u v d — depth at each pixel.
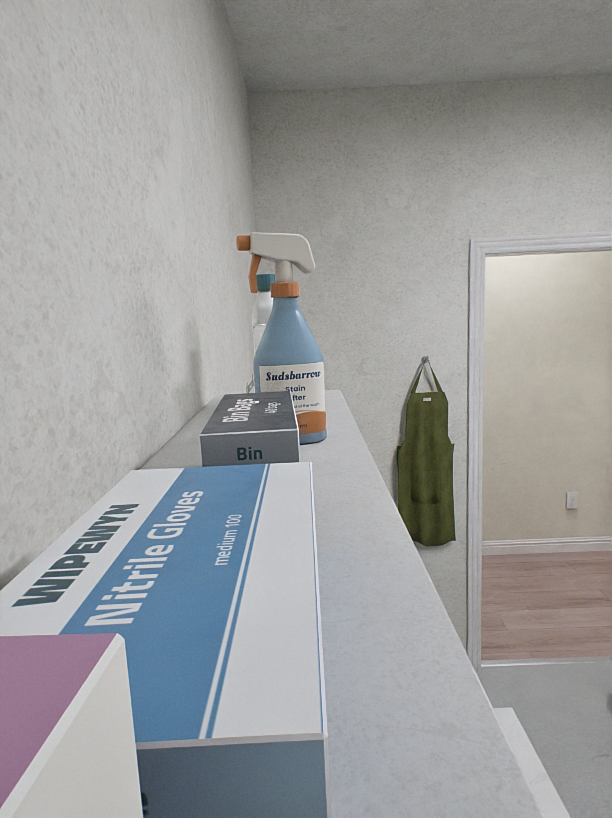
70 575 0.214
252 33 1.780
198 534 0.247
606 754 2.214
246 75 2.085
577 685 2.604
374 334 2.423
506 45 1.953
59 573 0.216
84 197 0.478
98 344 0.493
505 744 0.200
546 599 3.350
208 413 0.898
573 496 3.879
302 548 0.228
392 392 2.470
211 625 0.175
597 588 3.454
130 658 0.160
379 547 0.366
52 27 0.434
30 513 0.361
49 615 0.186
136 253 0.620
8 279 0.348
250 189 2.177
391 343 2.430
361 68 2.071
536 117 2.271
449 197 2.323
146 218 0.668
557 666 2.741
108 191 0.539
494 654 2.850
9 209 0.354
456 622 2.677
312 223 2.336
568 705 2.480
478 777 0.187
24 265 0.369
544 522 3.936
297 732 0.129
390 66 2.067
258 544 0.234
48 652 0.077
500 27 1.825
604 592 3.405
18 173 0.368
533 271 3.620
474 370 2.440
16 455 0.347
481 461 2.522
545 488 3.890
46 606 0.192
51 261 0.409
